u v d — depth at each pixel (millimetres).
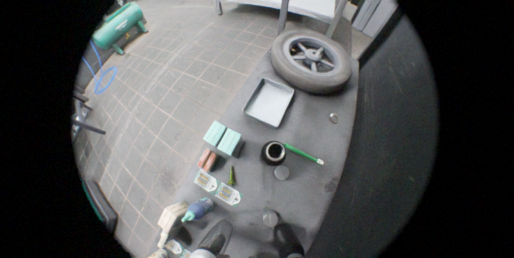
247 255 346
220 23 1134
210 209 378
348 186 416
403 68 310
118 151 662
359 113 568
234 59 915
